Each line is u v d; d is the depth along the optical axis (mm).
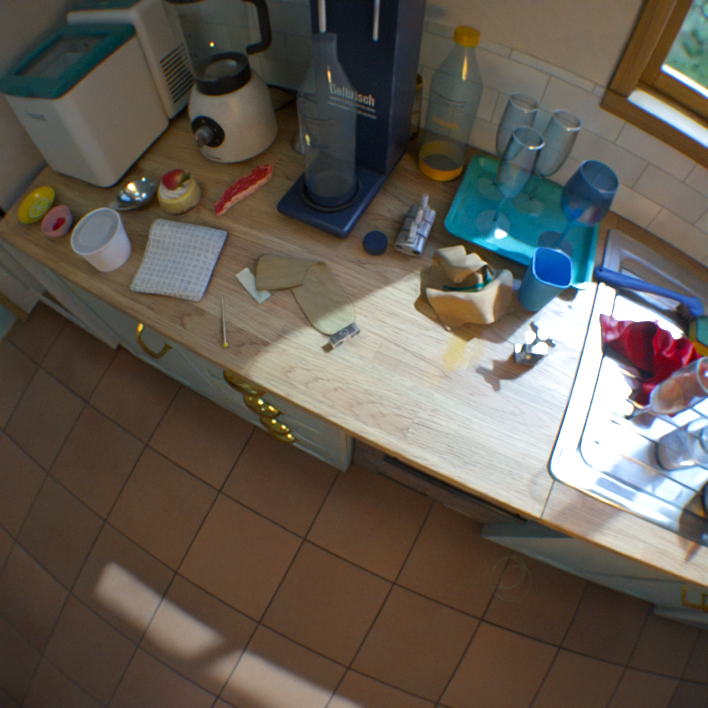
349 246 730
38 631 1200
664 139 568
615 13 451
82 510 1395
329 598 1310
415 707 1158
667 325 681
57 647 1185
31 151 832
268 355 658
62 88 548
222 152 769
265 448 1497
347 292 697
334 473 1467
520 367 650
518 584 1310
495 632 1253
